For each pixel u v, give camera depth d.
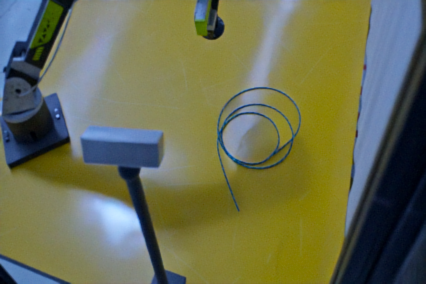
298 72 0.995
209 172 0.840
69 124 0.941
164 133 0.909
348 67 0.993
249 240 0.747
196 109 0.945
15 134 0.877
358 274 0.361
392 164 0.260
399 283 1.431
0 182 0.858
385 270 0.341
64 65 1.062
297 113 0.918
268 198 0.796
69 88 1.011
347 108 0.918
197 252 0.740
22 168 0.876
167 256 0.739
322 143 0.865
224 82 0.991
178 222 0.777
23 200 0.829
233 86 0.981
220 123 0.916
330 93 0.947
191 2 1.191
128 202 0.810
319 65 1.004
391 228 0.317
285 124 0.902
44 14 0.722
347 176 0.814
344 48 1.034
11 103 0.828
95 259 0.745
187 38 1.097
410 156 0.250
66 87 1.014
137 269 0.729
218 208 0.789
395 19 0.634
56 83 1.024
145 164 0.429
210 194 0.809
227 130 0.902
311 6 1.143
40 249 0.764
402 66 0.494
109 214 0.797
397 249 0.316
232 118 0.922
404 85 0.250
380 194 0.282
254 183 0.818
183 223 0.775
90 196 0.824
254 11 1.147
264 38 1.077
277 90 0.960
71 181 0.848
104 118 0.946
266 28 1.100
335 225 0.755
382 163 0.274
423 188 0.264
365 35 1.057
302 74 0.990
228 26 1.116
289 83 0.975
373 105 0.715
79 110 0.965
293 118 0.911
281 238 0.746
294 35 1.076
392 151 0.253
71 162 0.877
